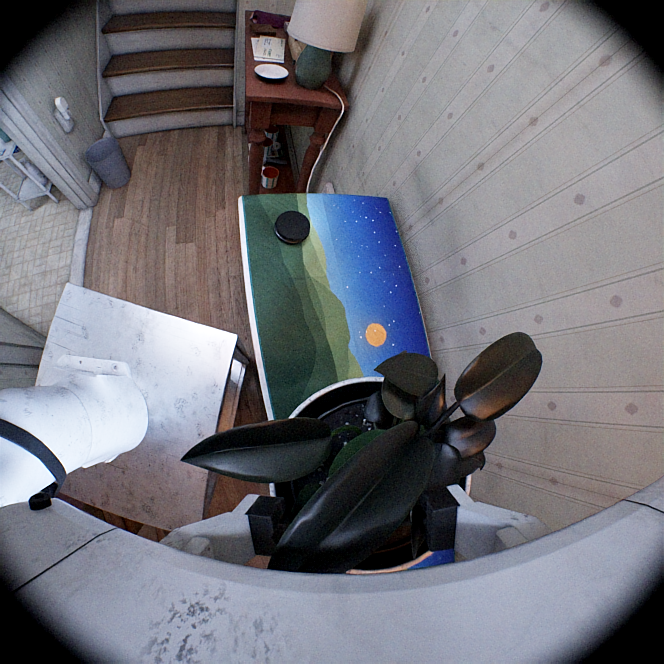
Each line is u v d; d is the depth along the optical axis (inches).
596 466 7.29
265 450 3.46
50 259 32.95
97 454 8.13
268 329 15.79
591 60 4.15
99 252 37.43
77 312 12.18
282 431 3.47
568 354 9.13
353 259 18.65
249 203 16.82
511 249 11.58
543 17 4.64
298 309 16.64
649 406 5.30
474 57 8.84
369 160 23.39
